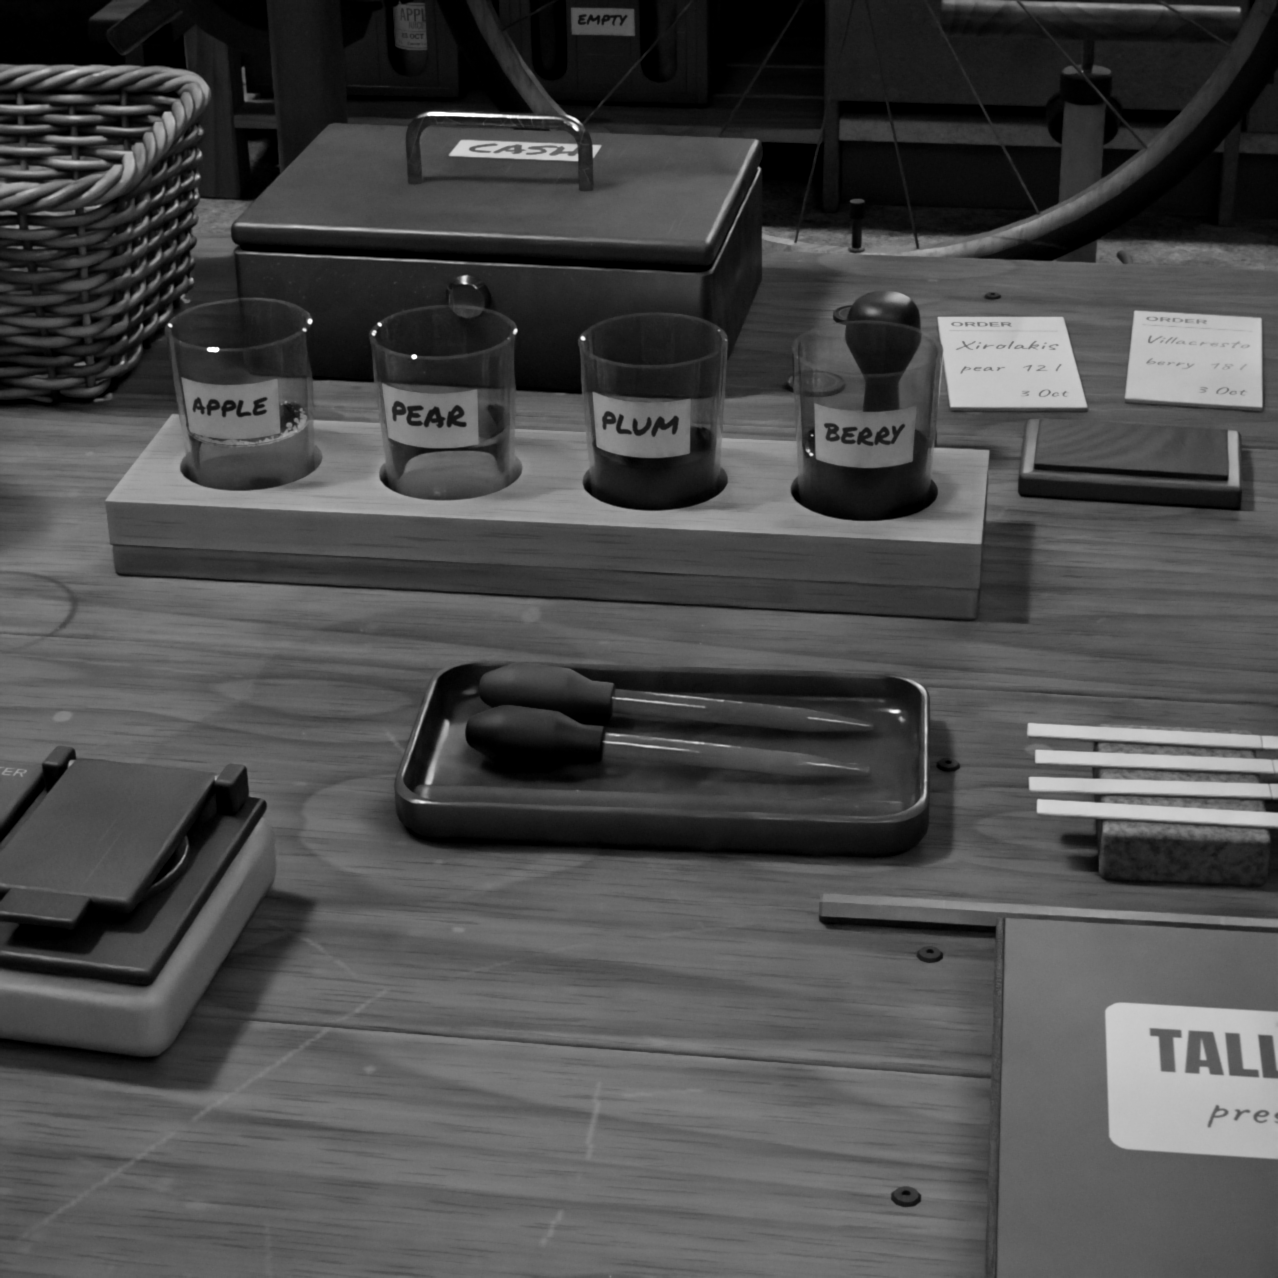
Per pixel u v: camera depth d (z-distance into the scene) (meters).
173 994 0.645
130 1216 0.603
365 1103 0.638
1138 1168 0.588
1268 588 0.871
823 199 3.531
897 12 3.376
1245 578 0.877
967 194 3.537
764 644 0.842
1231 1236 0.567
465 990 0.679
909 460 0.852
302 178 1.067
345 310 1.029
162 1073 0.650
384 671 0.831
